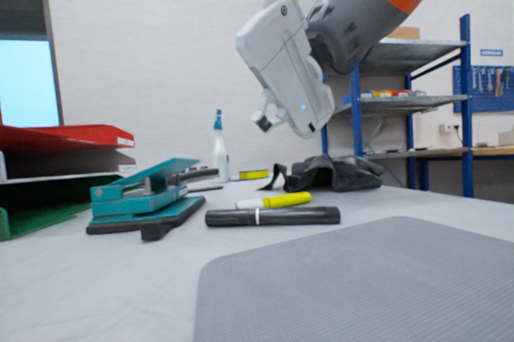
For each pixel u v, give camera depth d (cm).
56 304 8.3
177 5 118.8
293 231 14.6
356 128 98.0
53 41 118.3
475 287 7.0
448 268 8.2
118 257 12.4
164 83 119.2
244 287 8.0
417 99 103.5
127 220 17.7
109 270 10.8
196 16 121.0
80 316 7.5
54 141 27.2
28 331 6.9
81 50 111.0
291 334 5.7
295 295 7.3
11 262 12.9
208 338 5.7
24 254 14.1
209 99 124.2
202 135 124.2
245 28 17.8
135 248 13.7
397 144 149.4
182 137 122.2
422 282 7.4
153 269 10.6
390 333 5.5
